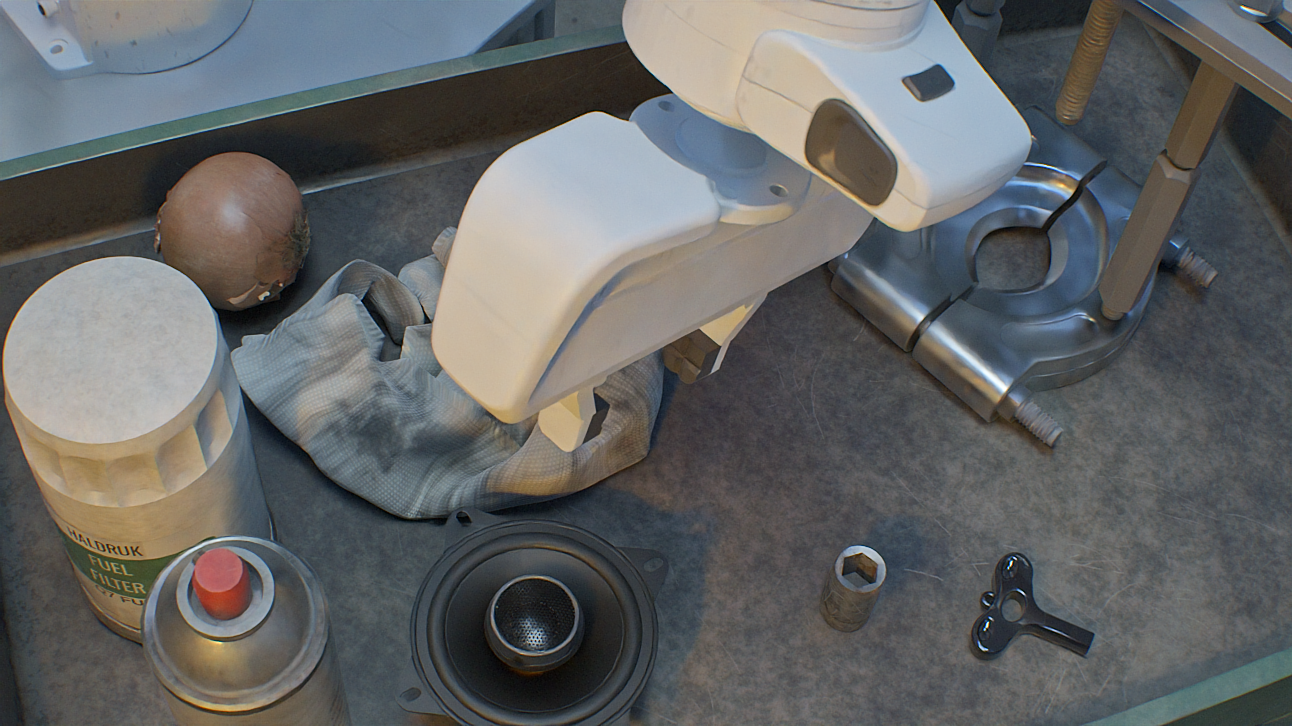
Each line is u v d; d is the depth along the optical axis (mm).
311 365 774
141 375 623
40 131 1094
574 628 700
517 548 733
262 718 572
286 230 808
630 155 531
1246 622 785
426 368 805
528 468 763
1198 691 701
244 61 1137
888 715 751
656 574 731
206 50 1135
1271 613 788
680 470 813
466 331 524
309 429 768
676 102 578
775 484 812
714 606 775
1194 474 829
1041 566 796
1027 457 829
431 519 791
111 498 640
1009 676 764
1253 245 913
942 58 514
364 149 886
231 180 796
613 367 562
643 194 517
